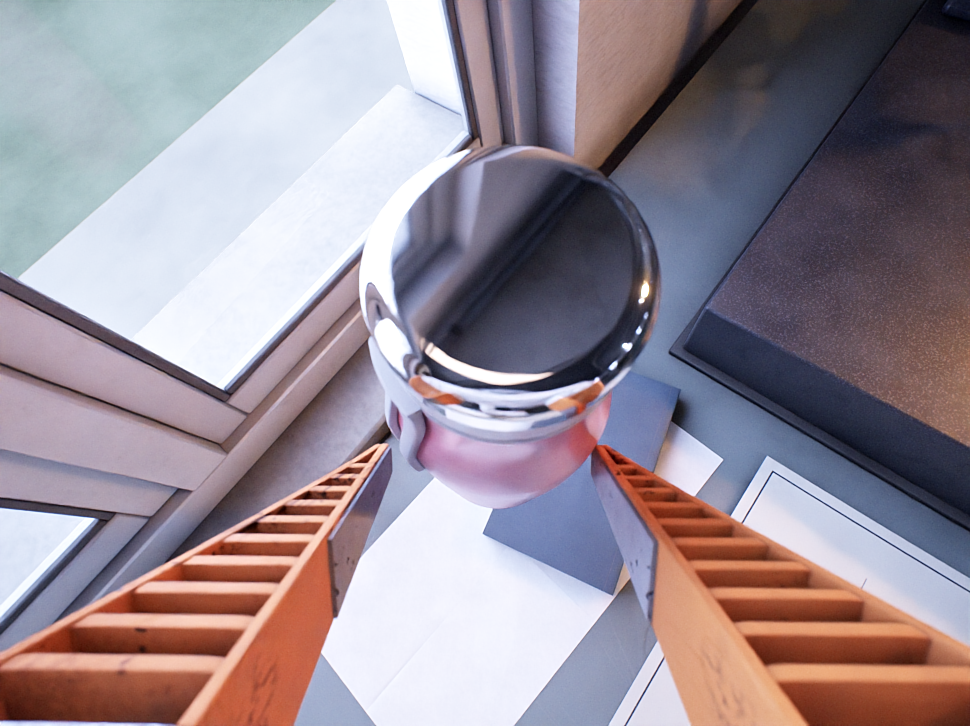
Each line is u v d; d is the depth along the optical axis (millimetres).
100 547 384
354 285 450
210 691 61
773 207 501
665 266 499
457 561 421
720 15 635
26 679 66
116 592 82
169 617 76
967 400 332
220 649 74
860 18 584
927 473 366
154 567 430
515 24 408
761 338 370
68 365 287
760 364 395
